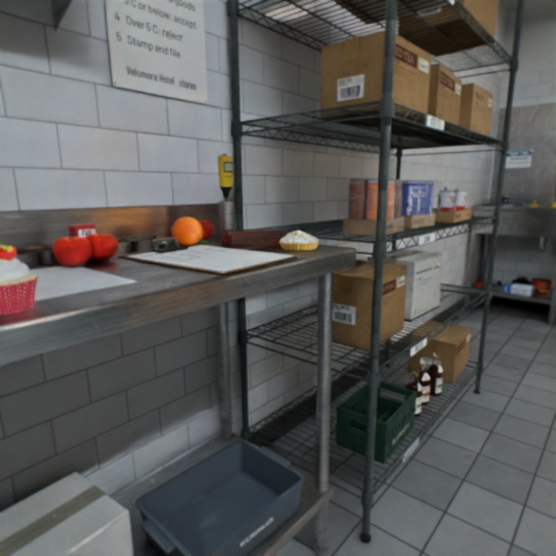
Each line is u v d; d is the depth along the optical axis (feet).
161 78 3.623
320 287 3.393
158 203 3.811
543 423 6.194
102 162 3.359
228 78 4.233
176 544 2.858
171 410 4.275
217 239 3.838
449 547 4.060
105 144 3.357
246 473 4.020
